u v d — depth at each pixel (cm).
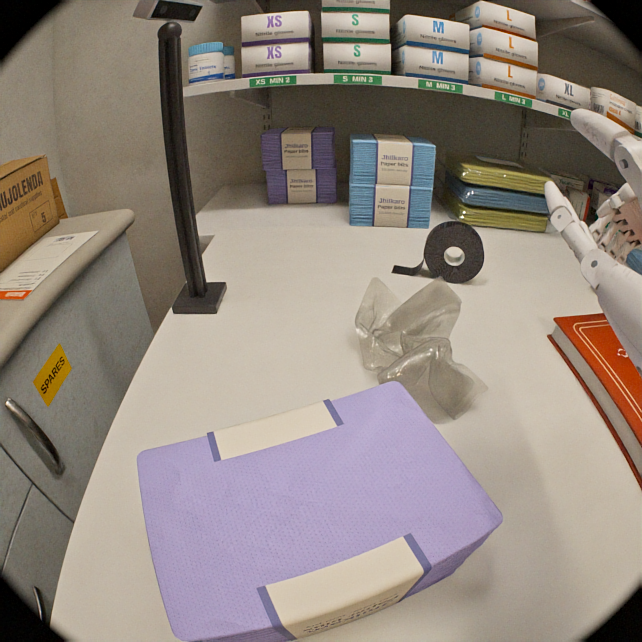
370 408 22.0
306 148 80.9
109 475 26.5
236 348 40.6
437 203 91.7
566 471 25.9
